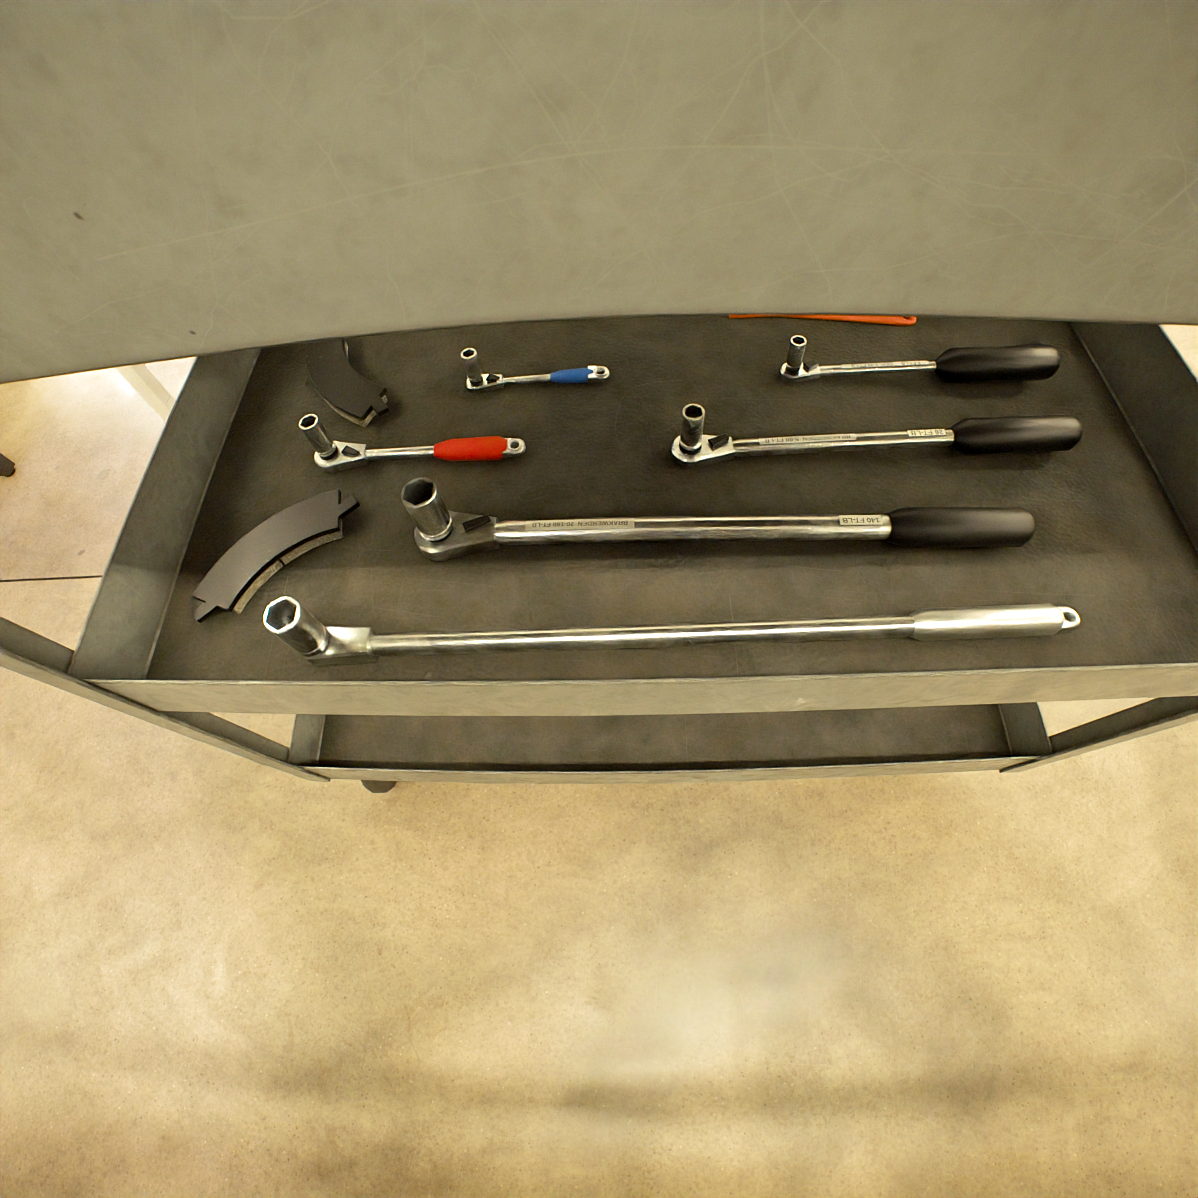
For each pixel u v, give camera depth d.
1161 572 0.429
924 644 0.420
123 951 0.775
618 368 0.561
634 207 0.099
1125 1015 0.652
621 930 0.755
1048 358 0.489
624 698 0.380
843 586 0.445
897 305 0.115
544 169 0.093
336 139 0.088
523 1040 0.704
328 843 0.828
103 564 1.081
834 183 0.093
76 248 0.102
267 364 0.608
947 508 0.433
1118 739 0.509
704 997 0.711
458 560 0.479
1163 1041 0.635
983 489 0.474
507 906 0.778
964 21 0.071
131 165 0.089
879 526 0.437
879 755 0.700
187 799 0.868
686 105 0.083
